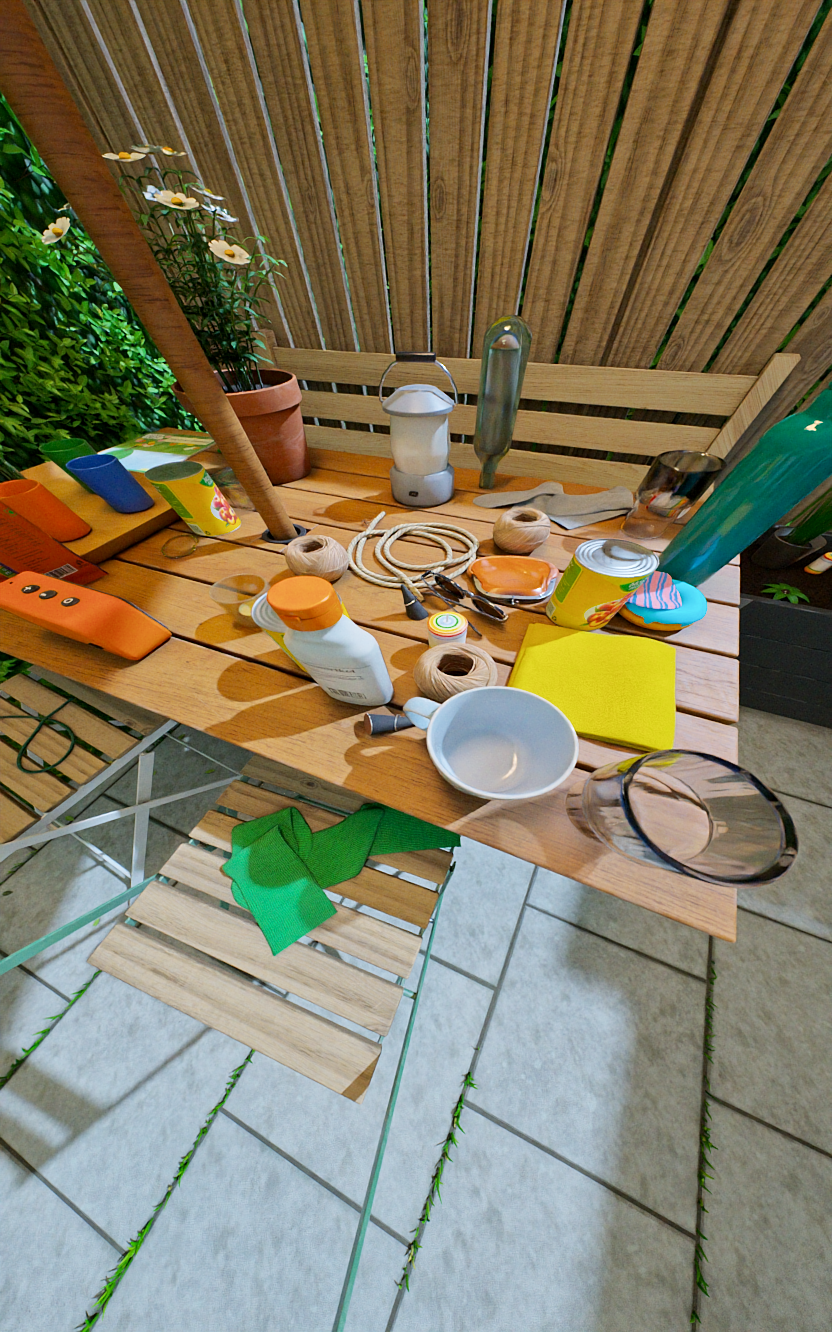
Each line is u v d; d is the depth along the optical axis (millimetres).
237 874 426
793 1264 502
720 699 325
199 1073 628
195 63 583
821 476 279
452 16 476
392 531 499
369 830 450
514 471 958
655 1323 477
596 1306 485
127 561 494
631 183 543
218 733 313
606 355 770
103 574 461
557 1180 550
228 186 702
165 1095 612
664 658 338
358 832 452
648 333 682
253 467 410
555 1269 503
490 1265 506
